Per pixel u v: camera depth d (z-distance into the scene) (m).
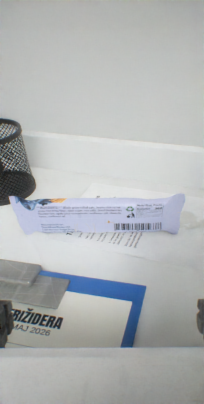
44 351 0.099
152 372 0.089
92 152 0.438
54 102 0.425
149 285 0.299
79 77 0.391
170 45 0.335
